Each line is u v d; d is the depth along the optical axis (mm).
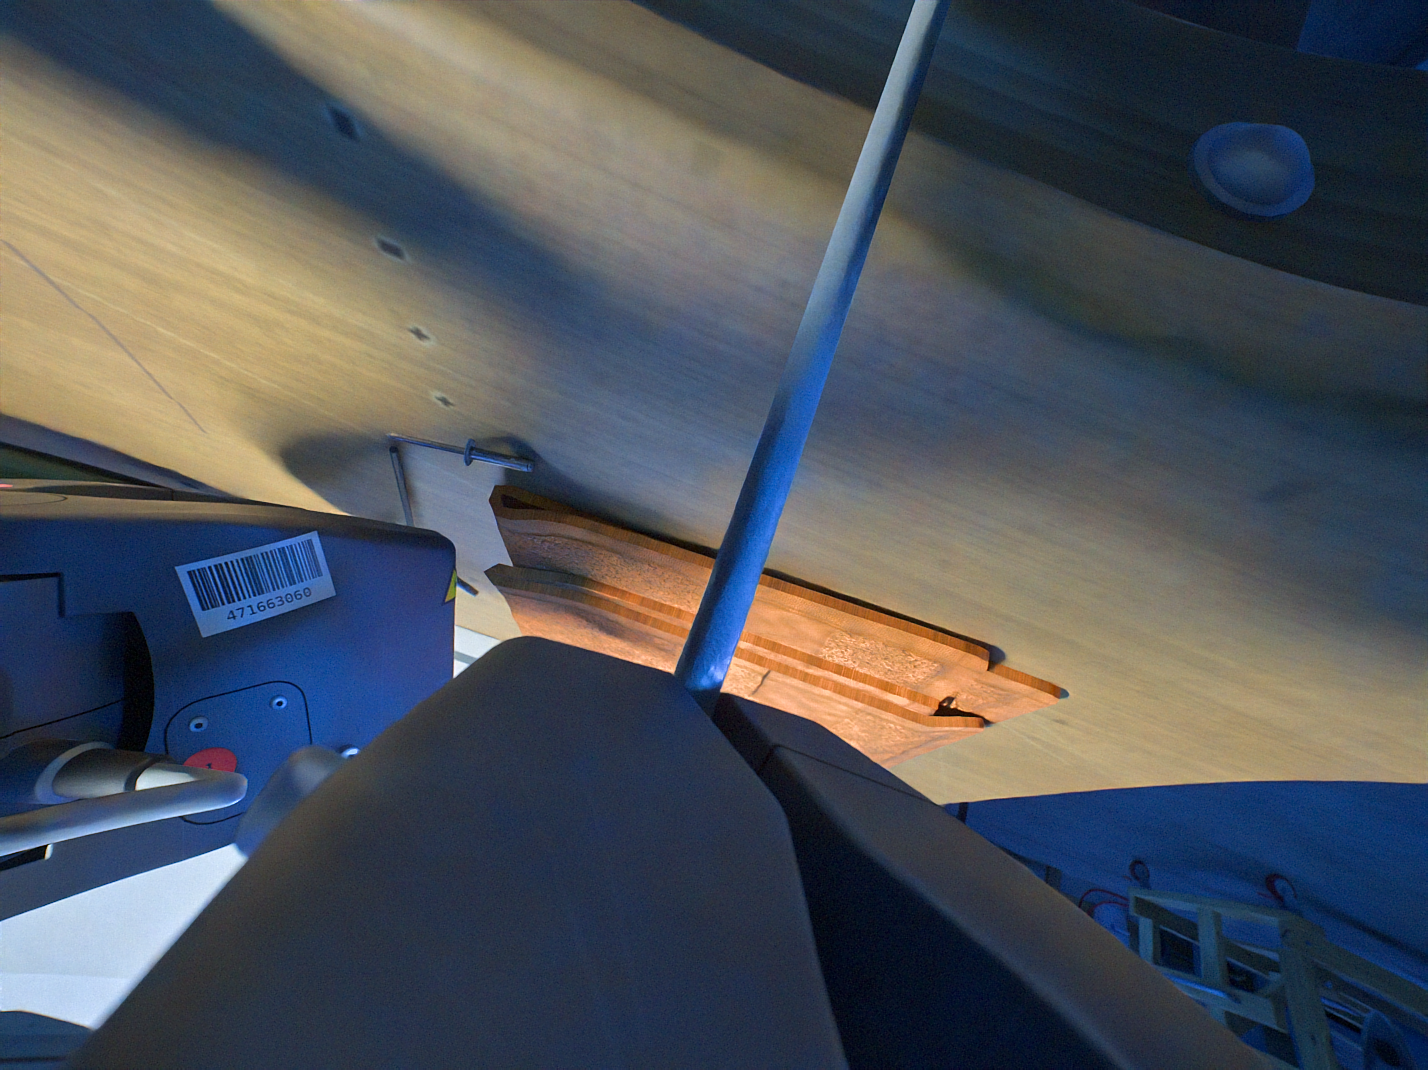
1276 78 190
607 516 223
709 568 216
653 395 161
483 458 204
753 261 120
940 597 201
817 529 190
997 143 167
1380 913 3529
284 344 193
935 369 128
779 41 164
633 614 258
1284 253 171
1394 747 196
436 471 234
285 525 191
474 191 127
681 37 114
